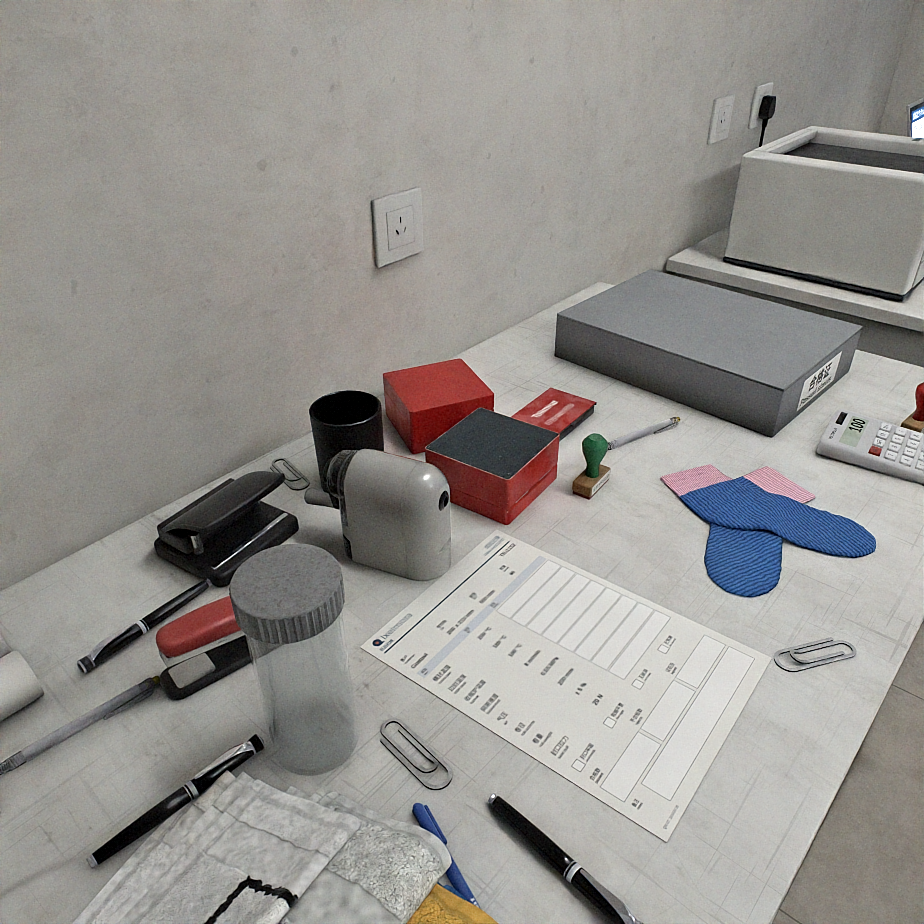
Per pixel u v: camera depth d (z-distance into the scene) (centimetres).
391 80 90.6
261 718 62.4
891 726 152.5
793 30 170.8
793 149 161.5
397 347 108.5
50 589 75.4
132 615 72.3
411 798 56.3
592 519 83.5
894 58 233.2
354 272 97.1
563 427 96.4
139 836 53.6
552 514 84.4
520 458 82.7
